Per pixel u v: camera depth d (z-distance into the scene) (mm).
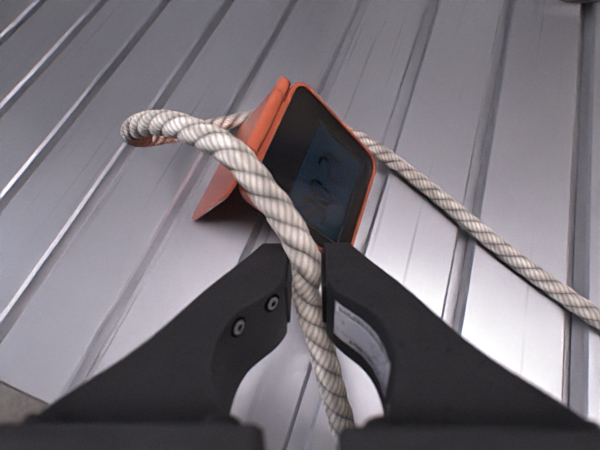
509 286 182
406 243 195
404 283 186
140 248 204
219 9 300
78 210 219
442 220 200
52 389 174
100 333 186
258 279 93
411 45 264
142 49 281
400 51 262
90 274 199
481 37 263
